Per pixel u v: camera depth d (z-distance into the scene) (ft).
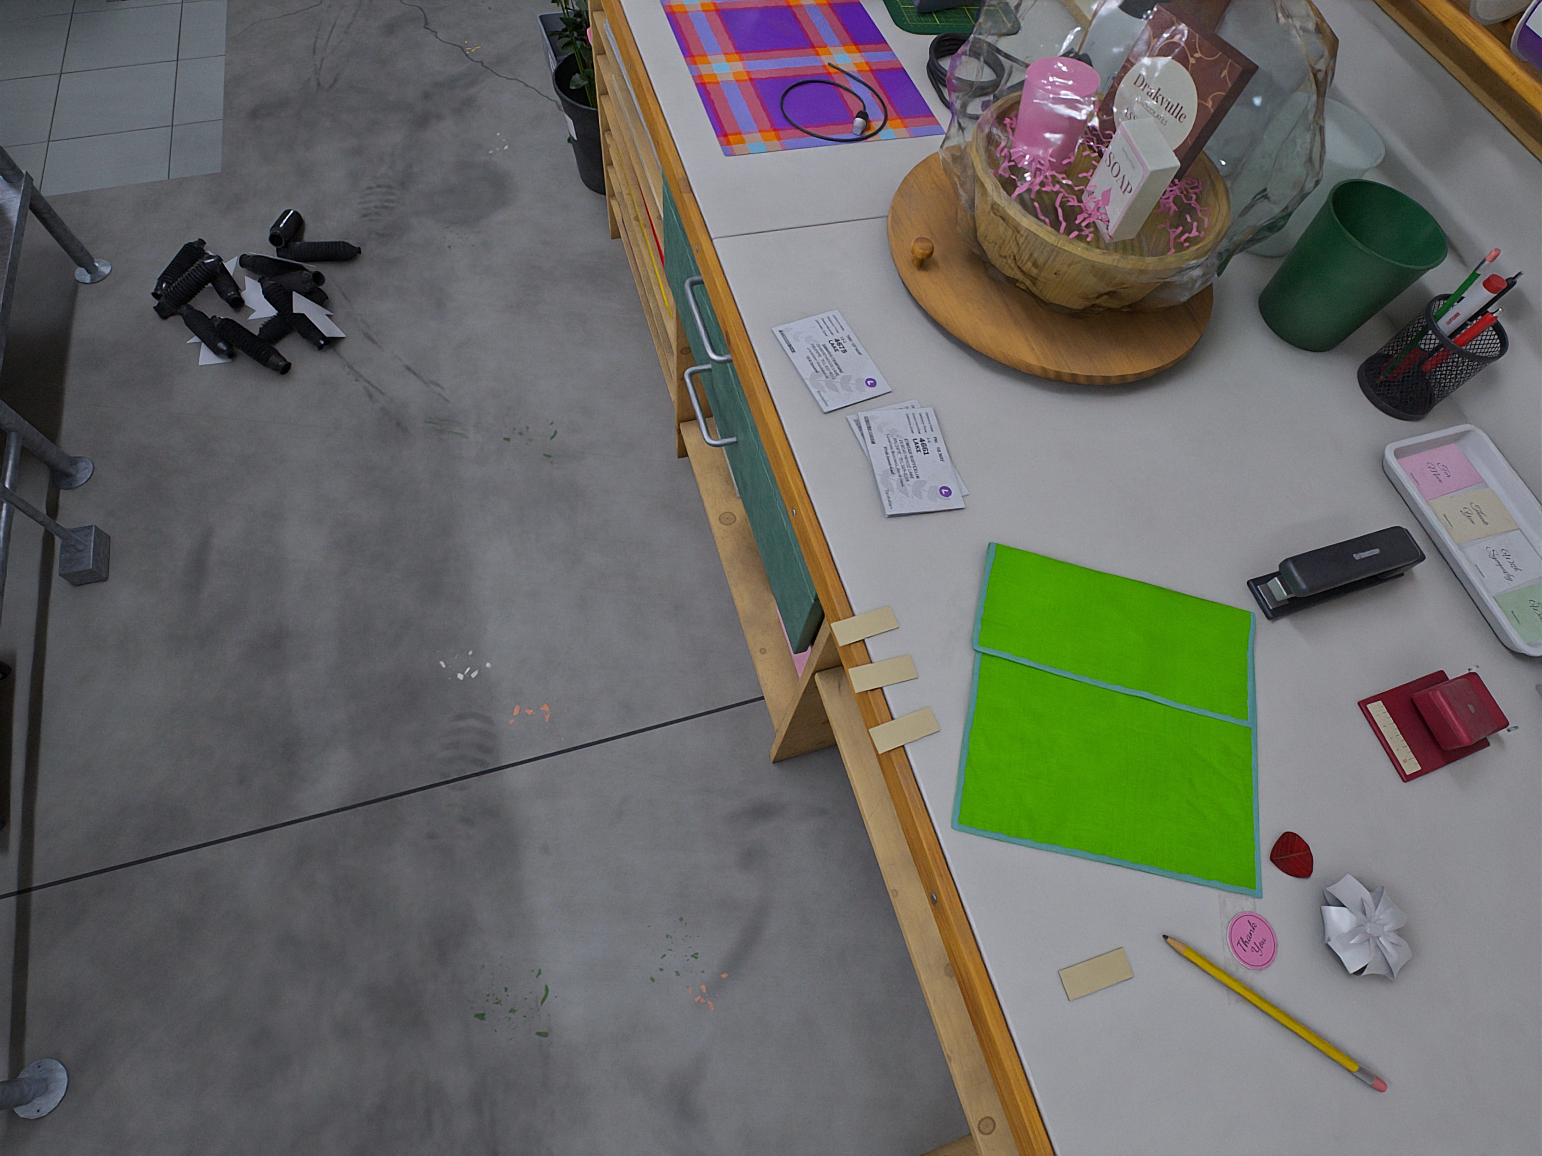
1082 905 1.744
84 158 6.256
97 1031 3.688
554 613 4.954
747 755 4.696
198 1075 3.664
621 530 5.265
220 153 6.435
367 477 5.228
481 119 6.955
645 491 5.418
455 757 4.495
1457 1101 1.633
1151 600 2.085
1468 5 1.938
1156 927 1.739
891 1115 3.938
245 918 3.996
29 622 4.534
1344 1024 1.684
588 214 6.550
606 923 4.200
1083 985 1.665
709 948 4.203
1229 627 2.088
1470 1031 1.703
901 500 2.153
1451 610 2.223
